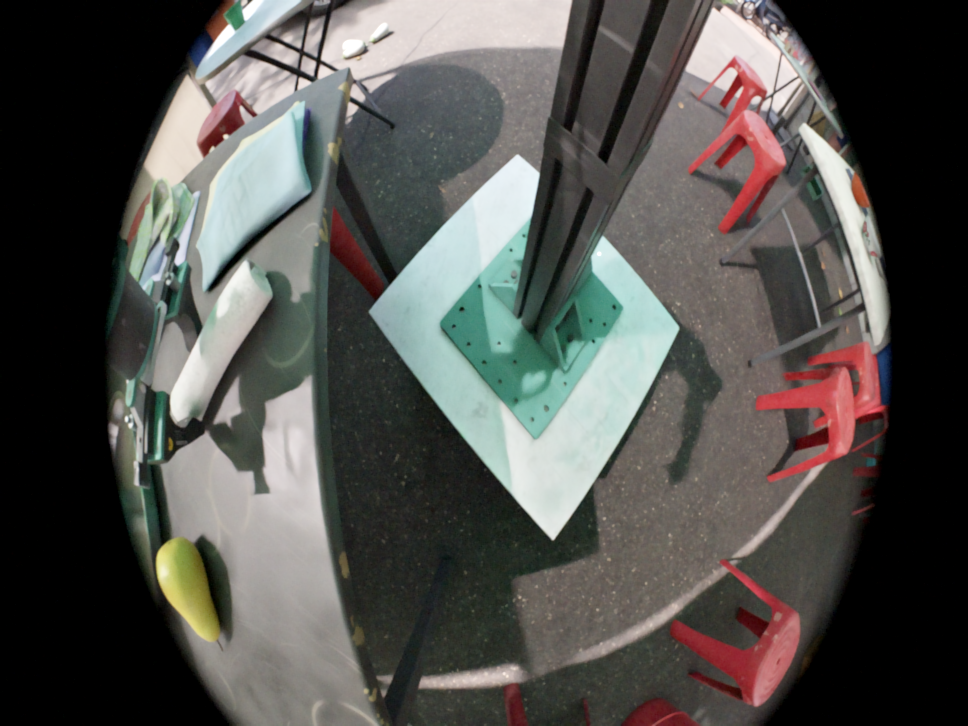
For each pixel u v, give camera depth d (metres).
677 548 0.867
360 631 0.181
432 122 1.170
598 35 0.108
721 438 0.950
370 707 0.152
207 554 0.161
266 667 0.145
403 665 0.335
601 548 0.867
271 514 0.180
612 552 0.865
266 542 0.174
